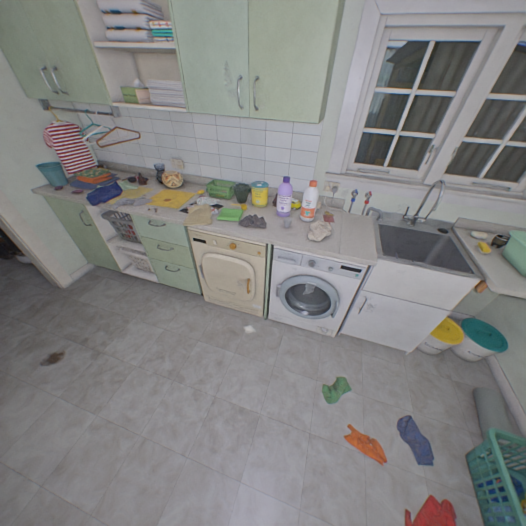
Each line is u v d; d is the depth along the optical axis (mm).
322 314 1616
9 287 2115
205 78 1172
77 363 1588
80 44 1254
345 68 1218
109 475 1151
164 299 2081
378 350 1768
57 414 1347
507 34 988
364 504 1110
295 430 1335
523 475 1212
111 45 1220
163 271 1956
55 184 1775
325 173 1560
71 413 1354
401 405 1466
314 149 1515
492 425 1302
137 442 1260
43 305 1969
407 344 1642
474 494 1154
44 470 1155
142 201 1617
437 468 1228
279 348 1745
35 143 1697
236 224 1439
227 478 1161
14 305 1956
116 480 1138
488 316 1826
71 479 1134
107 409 1378
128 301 2045
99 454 1213
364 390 1529
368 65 1183
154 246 1767
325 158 1534
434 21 1026
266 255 1501
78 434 1277
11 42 1368
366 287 1428
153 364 1606
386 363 1687
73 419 1331
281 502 1103
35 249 1836
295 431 1331
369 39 1112
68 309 1947
